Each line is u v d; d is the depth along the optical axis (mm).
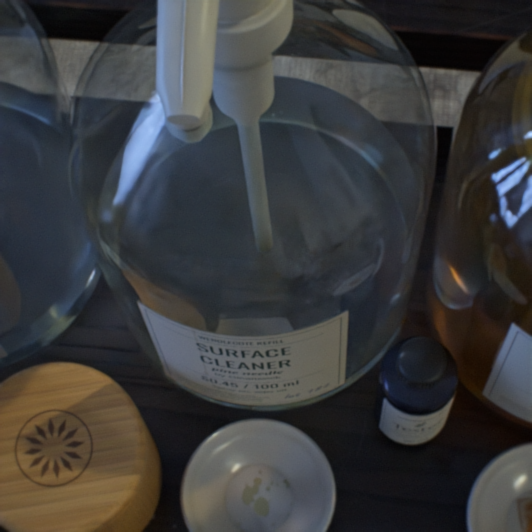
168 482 679
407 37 678
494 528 652
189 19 307
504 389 625
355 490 674
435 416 626
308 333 559
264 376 608
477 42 675
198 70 304
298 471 668
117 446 615
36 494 608
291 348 573
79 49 1704
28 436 619
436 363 597
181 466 682
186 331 562
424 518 667
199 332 556
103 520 604
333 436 685
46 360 707
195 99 304
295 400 654
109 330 713
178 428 690
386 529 665
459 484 673
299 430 666
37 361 707
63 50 1705
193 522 651
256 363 588
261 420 667
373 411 689
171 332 574
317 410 691
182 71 303
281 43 461
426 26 672
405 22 674
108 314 716
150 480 639
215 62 459
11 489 609
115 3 686
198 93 304
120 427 619
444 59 695
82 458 614
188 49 305
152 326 584
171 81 304
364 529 666
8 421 622
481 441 681
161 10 310
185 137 316
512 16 673
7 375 705
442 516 667
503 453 656
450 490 672
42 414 622
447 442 681
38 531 601
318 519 653
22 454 615
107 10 687
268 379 613
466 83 1662
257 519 664
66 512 604
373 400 692
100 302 719
